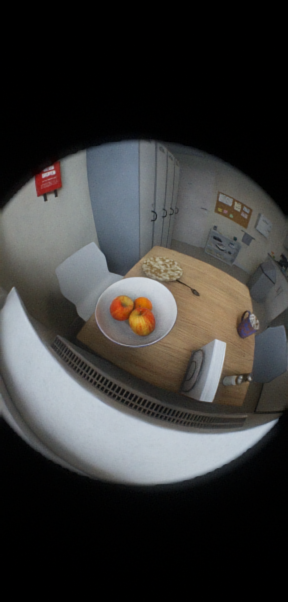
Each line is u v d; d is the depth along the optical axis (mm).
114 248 898
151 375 301
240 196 559
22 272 384
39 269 510
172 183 572
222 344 217
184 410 227
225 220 1313
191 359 318
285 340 244
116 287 380
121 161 170
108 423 86
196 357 294
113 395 265
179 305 426
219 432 63
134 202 471
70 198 362
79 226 620
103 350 339
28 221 226
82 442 58
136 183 336
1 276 229
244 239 1308
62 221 460
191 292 461
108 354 333
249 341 333
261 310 1293
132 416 95
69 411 87
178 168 401
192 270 543
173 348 343
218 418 187
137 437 75
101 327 296
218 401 231
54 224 420
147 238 831
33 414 60
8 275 282
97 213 616
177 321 392
